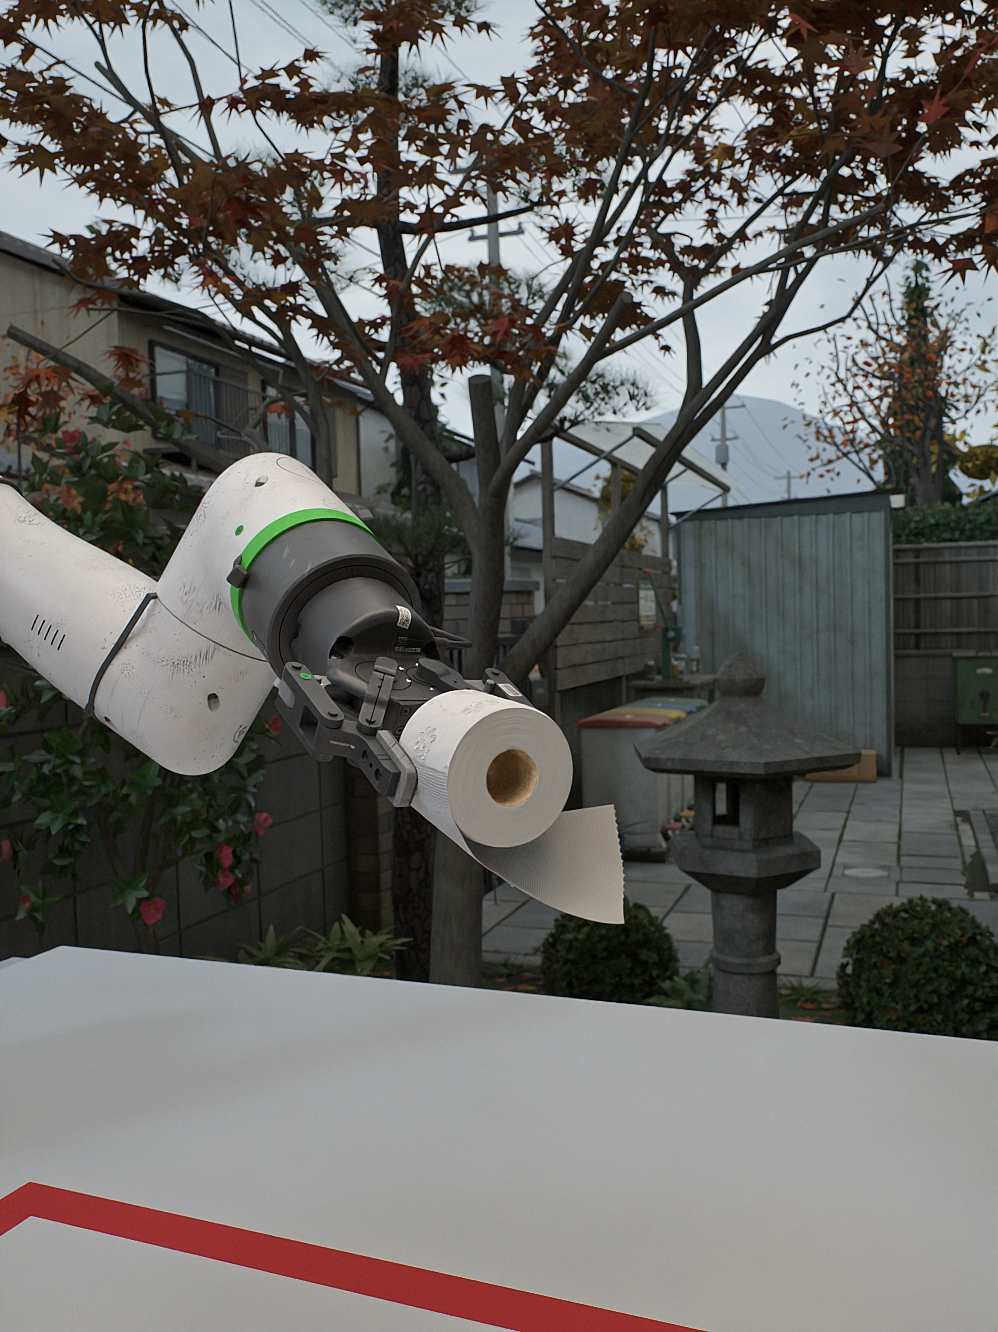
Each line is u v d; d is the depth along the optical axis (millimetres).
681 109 2713
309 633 643
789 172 2931
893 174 2764
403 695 603
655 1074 999
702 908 4730
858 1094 947
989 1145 851
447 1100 957
